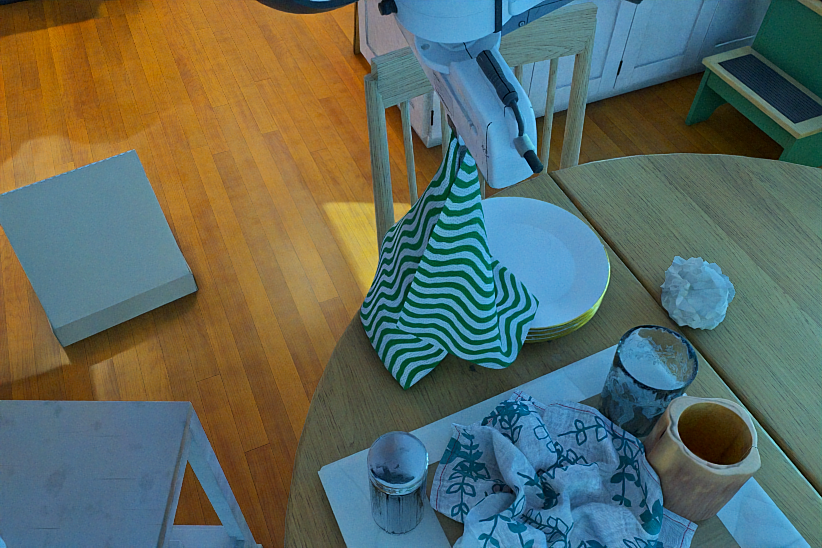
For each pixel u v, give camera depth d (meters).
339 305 1.778
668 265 0.867
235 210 1.997
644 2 2.006
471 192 0.631
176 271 1.733
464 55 0.489
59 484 0.804
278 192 2.047
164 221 1.706
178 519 1.417
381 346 0.741
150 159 2.137
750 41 2.335
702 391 0.750
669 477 0.603
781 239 0.898
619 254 0.883
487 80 0.460
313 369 1.653
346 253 1.894
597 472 0.637
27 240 1.585
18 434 0.844
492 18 0.437
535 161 0.443
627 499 0.643
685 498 0.604
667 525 0.628
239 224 1.961
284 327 1.731
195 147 2.176
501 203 0.877
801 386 0.756
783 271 0.863
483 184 1.187
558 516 0.605
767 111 1.942
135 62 2.475
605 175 0.975
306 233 1.941
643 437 0.686
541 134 2.235
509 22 0.493
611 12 1.992
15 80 2.397
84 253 1.639
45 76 2.414
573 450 0.674
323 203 2.019
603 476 0.654
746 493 0.654
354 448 0.703
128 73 2.431
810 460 0.700
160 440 0.841
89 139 2.196
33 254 1.594
